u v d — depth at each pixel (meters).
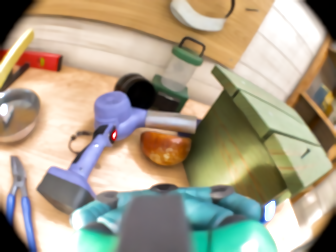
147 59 0.515
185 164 0.376
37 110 0.277
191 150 0.364
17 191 0.170
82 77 0.460
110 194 0.093
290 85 0.646
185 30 0.440
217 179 0.281
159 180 0.329
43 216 0.173
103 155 0.313
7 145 0.206
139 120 0.330
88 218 0.070
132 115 0.326
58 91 0.373
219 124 0.299
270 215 0.337
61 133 0.298
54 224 0.175
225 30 0.445
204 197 0.089
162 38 0.471
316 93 0.562
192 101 0.636
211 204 0.077
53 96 0.353
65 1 0.300
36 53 0.360
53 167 0.186
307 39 0.466
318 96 0.550
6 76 0.254
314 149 0.243
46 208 0.186
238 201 0.077
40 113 0.301
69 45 0.425
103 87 0.468
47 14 0.321
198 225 0.067
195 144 0.355
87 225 0.060
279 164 0.152
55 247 0.148
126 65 0.518
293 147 0.170
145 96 0.455
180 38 0.457
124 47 0.474
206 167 0.312
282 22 0.428
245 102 0.210
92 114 0.375
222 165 0.277
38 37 0.365
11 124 0.227
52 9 0.302
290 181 0.135
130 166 0.324
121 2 0.352
